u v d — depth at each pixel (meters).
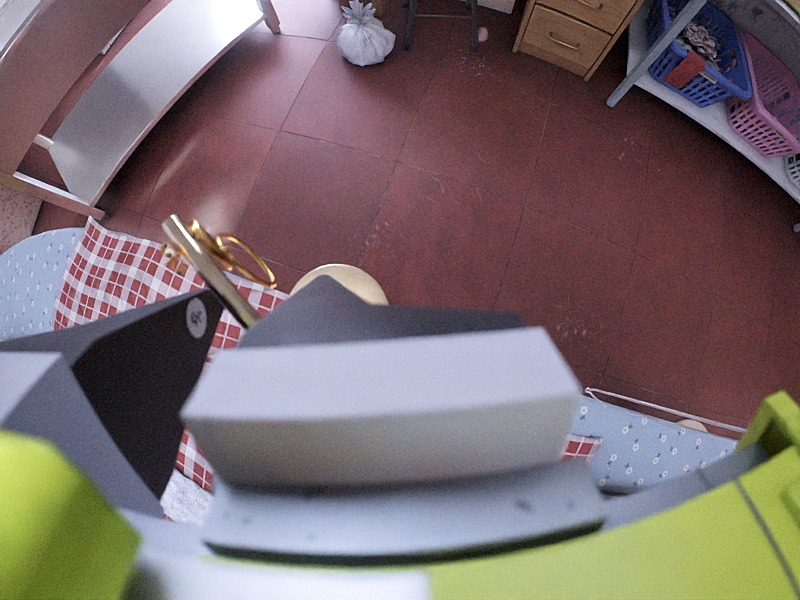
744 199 1.170
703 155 1.186
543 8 0.941
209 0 1.115
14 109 0.538
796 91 0.778
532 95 1.210
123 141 1.071
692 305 1.145
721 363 1.126
